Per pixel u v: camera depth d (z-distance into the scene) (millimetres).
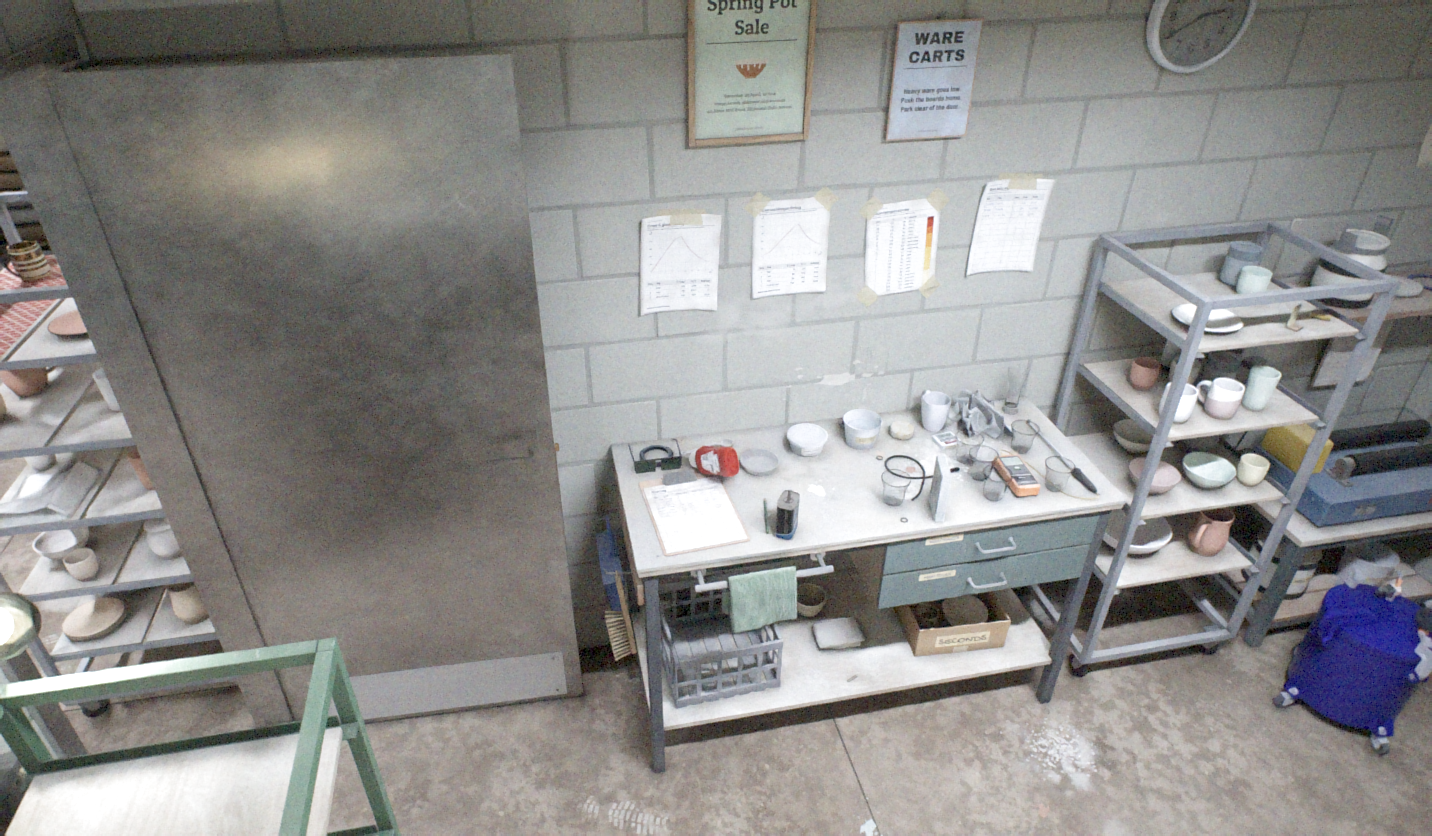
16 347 2278
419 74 1828
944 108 2274
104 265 1962
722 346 2555
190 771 1250
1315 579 3174
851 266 2497
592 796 2617
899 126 2276
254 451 2239
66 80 1731
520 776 2675
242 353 2093
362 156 1897
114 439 2356
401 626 2634
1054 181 2462
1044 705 2879
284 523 2371
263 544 2396
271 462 2264
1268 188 2629
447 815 2567
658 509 2386
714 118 2176
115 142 1804
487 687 2828
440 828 2533
